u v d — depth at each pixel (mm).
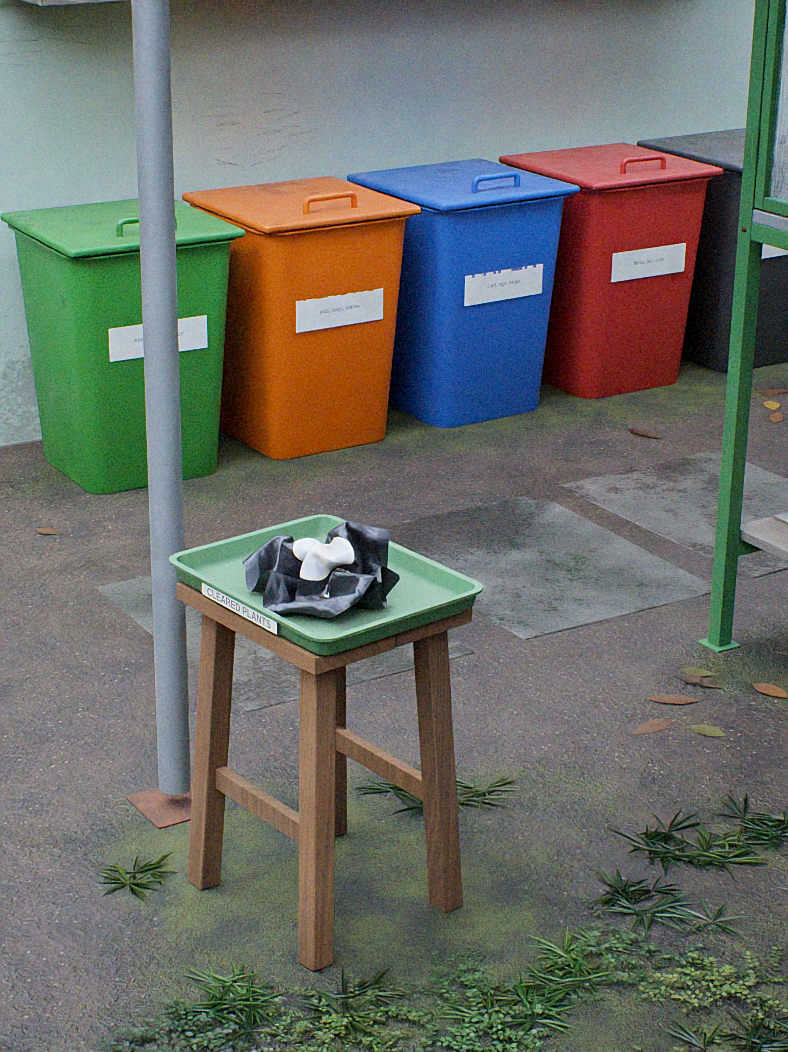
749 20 5293
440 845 2689
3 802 2998
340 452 4488
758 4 3153
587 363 4833
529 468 4404
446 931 2687
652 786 3065
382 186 4569
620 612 3672
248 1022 2488
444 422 4647
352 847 2887
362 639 2448
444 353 4573
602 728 3244
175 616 2866
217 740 2697
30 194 4355
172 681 2901
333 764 2526
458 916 2721
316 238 4264
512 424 4687
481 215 4475
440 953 2638
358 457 4458
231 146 4582
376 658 3476
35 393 4510
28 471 4349
